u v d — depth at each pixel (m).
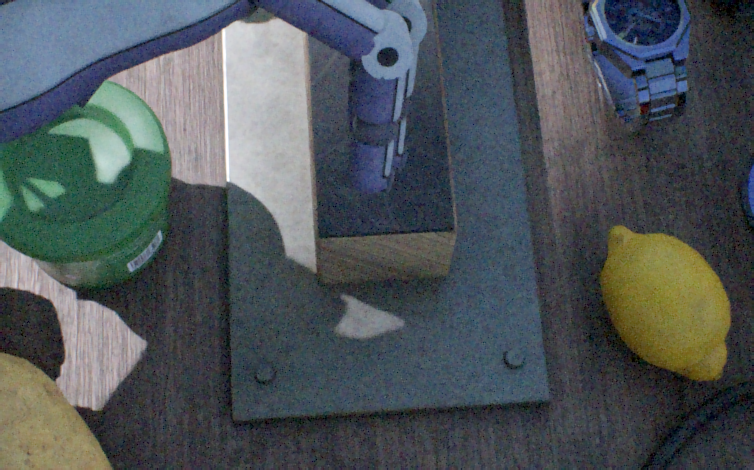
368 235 0.521
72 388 0.560
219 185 0.597
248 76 0.609
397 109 0.419
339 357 0.560
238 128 0.599
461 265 0.577
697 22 0.635
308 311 0.567
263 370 0.554
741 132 0.613
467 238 0.581
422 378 0.557
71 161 0.537
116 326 0.571
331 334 0.563
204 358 0.566
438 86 0.544
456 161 0.595
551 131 0.611
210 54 0.622
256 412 0.550
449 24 0.622
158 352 0.567
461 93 0.608
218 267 0.582
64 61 0.382
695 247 0.591
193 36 0.387
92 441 0.506
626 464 0.553
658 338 0.536
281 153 0.595
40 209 0.529
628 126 0.590
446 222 0.521
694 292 0.532
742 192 0.558
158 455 0.550
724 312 0.539
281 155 0.595
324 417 0.554
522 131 0.611
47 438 0.490
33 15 0.381
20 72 0.378
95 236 0.517
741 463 0.554
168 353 0.567
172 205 0.593
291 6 0.389
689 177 0.604
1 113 0.384
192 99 0.613
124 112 0.537
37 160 0.537
